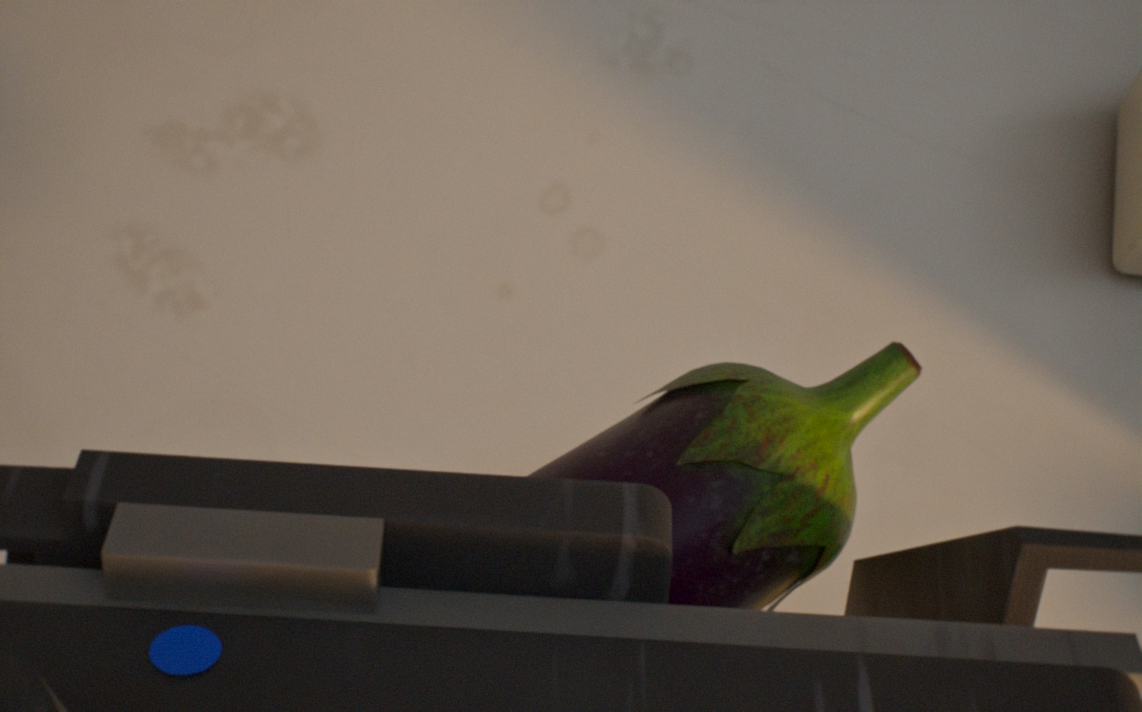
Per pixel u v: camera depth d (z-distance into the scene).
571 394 0.355
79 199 0.369
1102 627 0.339
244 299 0.363
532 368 0.356
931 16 0.367
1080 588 0.341
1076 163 0.359
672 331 0.356
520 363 0.357
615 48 0.370
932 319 0.354
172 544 0.167
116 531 0.168
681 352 0.355
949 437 0.349
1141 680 0.168
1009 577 0.184
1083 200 0.357
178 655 0.162
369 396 0.357
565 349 0.357
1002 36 0.365
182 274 0.365
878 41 0.367
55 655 0.162
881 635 0.170
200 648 0.163
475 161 0.366
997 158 0.360
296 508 0.171
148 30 0.377
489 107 0.369
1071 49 0.364
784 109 0.365
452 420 0.355
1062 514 0.344
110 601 0.168
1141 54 0.363
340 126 0.370
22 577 0.170
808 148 0.363
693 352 0.355
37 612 0.166
